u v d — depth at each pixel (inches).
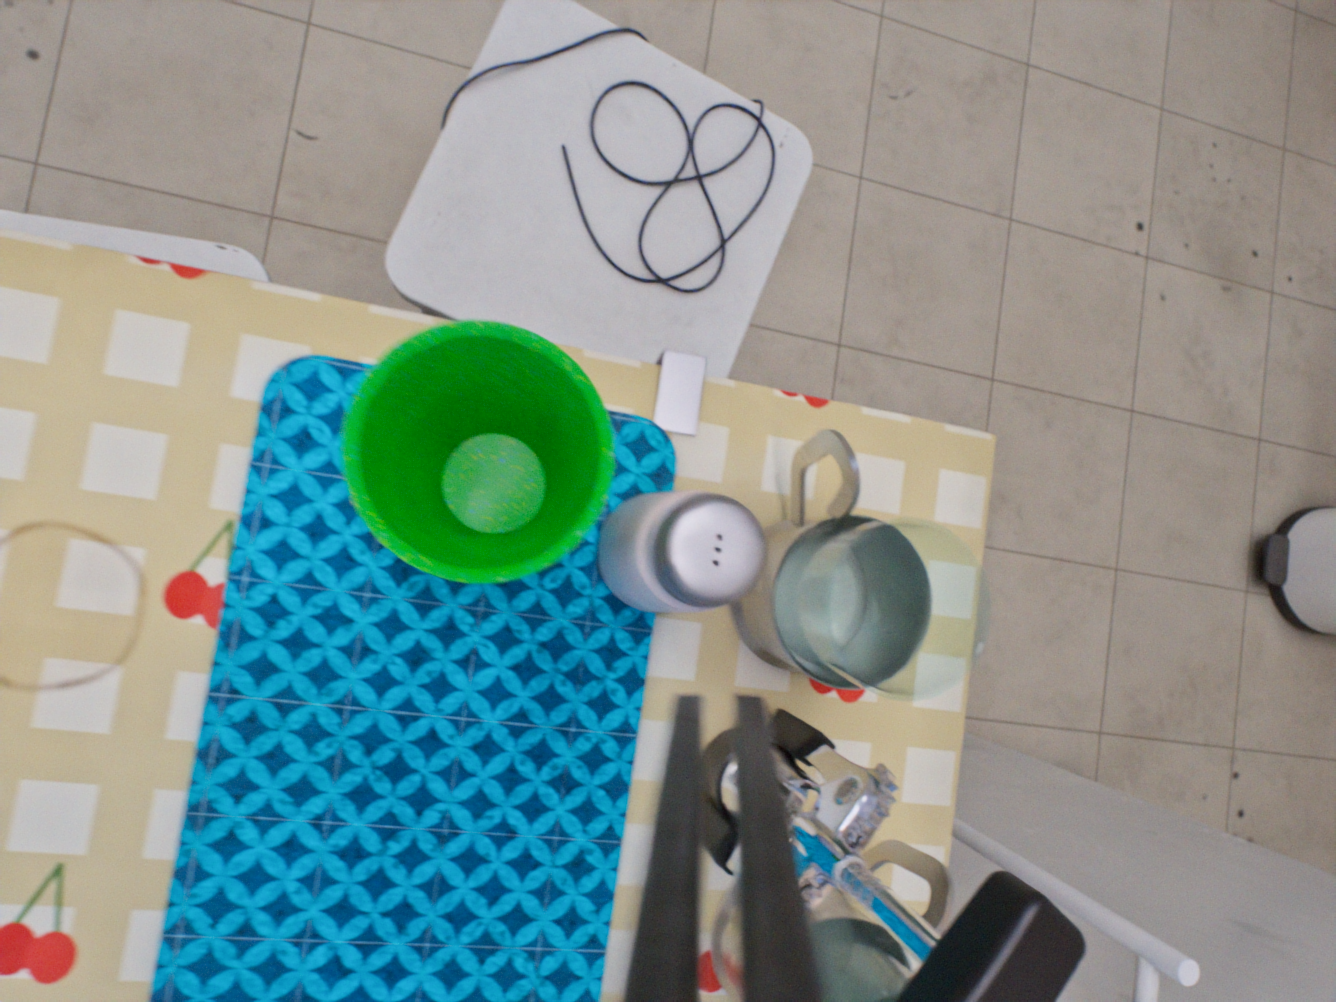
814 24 46.72
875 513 14.35
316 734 11.88
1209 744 51.03
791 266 45.69
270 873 11.65
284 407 11.98
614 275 24.72
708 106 25.71
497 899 12.38
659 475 13.30
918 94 48.15
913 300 47.44
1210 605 51.54
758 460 13.87
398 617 12.22
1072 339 49.96
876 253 47.00
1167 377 51.55
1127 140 51.65
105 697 11.38
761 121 25.81
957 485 14.77
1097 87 51.28
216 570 11.79
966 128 48.84
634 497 12.81
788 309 45.52
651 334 24.92
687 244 25.33
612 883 12.81
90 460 11.47
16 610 11.17
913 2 48.36
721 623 13.58
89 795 11.28
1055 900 14.79
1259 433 53.11
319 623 11.96
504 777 12.49
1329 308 55.03
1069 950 6.36
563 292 24.32
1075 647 49.01
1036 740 48.07
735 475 13.76
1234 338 52.98
